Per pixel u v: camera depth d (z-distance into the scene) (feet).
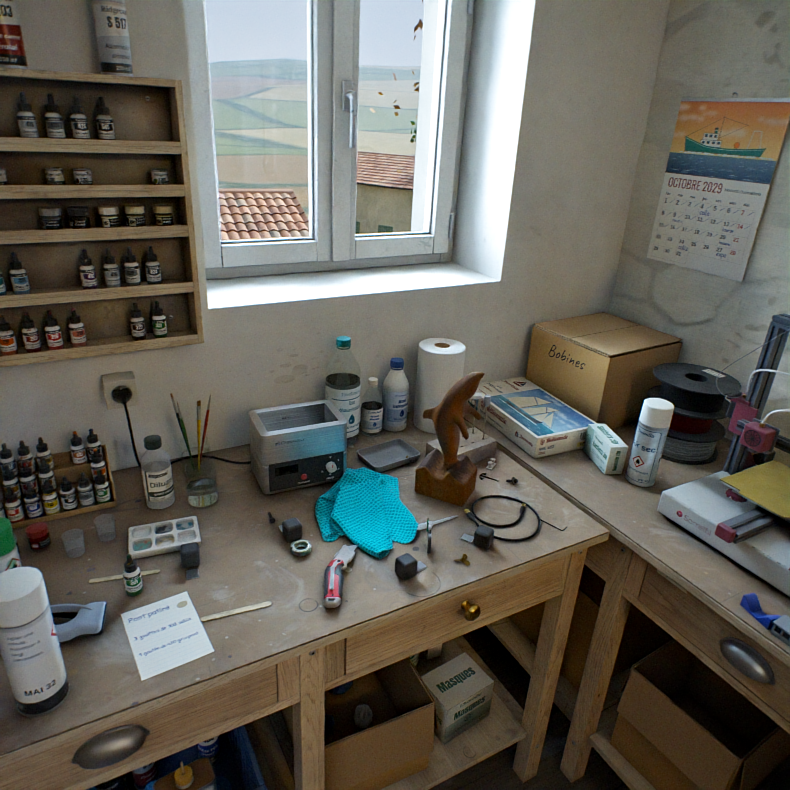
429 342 5.172
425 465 4.311
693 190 5.331
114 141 3.481
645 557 3.957
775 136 4.675
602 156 5.560
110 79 3.359
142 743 2.915
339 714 5.058
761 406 4.281
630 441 5.300
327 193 5.188
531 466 4.833
